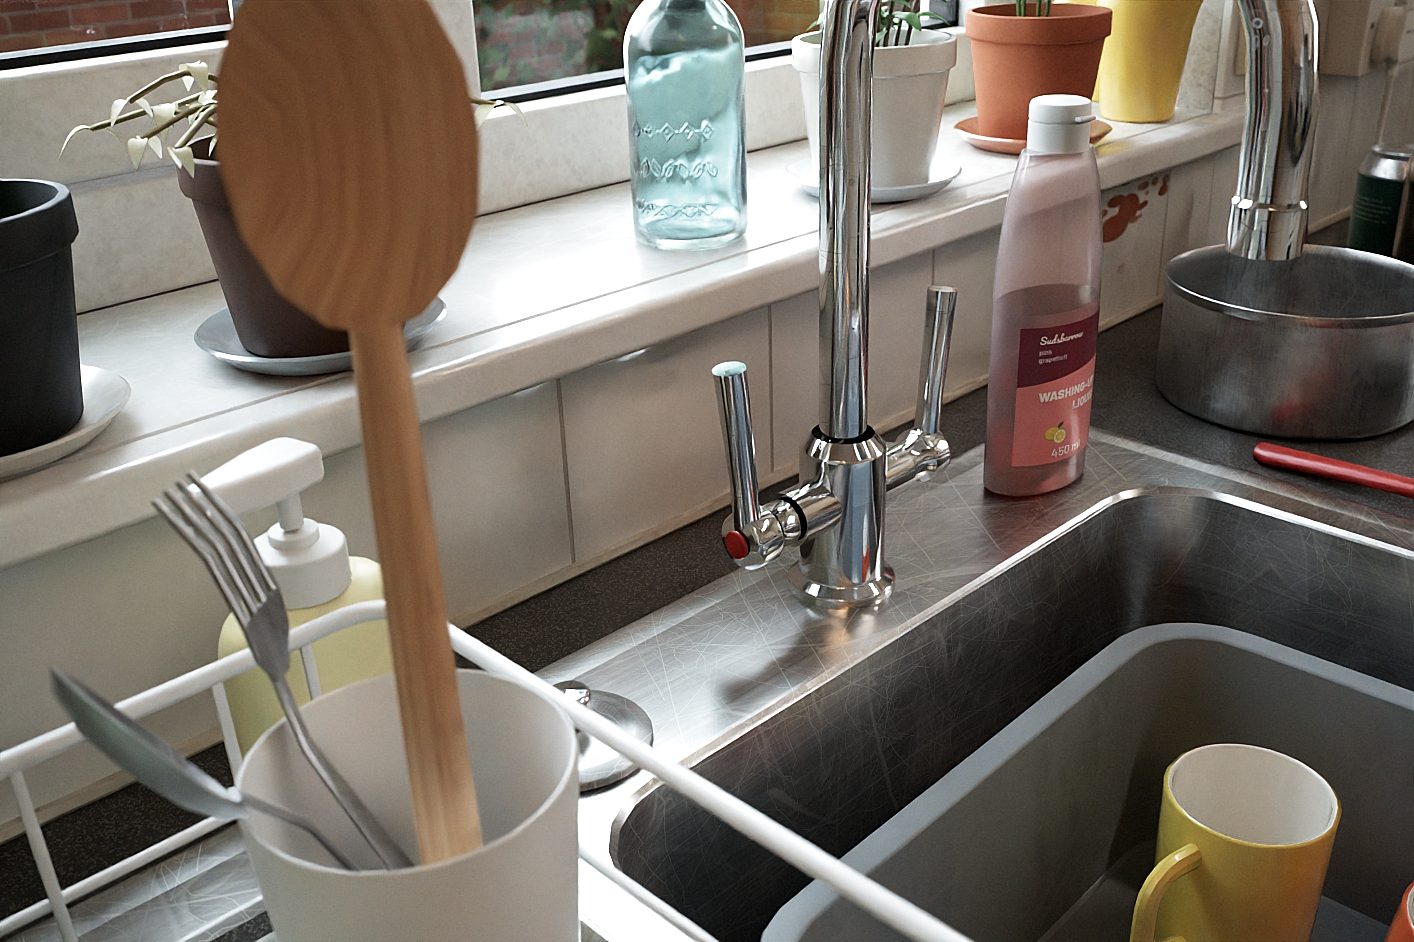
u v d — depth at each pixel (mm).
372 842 350
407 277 262
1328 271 921
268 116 245
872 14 552
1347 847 682
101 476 490
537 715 358
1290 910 610
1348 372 795
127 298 686
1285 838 662
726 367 575
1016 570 696
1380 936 670
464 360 590
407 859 361
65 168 651
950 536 718
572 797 326
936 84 800
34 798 525
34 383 489
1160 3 981
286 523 449
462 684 368
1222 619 771
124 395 527
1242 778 666
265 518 564
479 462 636
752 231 770
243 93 240
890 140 803
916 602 656
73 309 509
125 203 671
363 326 262
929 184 807
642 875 539
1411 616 691
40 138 639
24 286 473
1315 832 640
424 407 578
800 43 803
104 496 489
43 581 504
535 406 651
